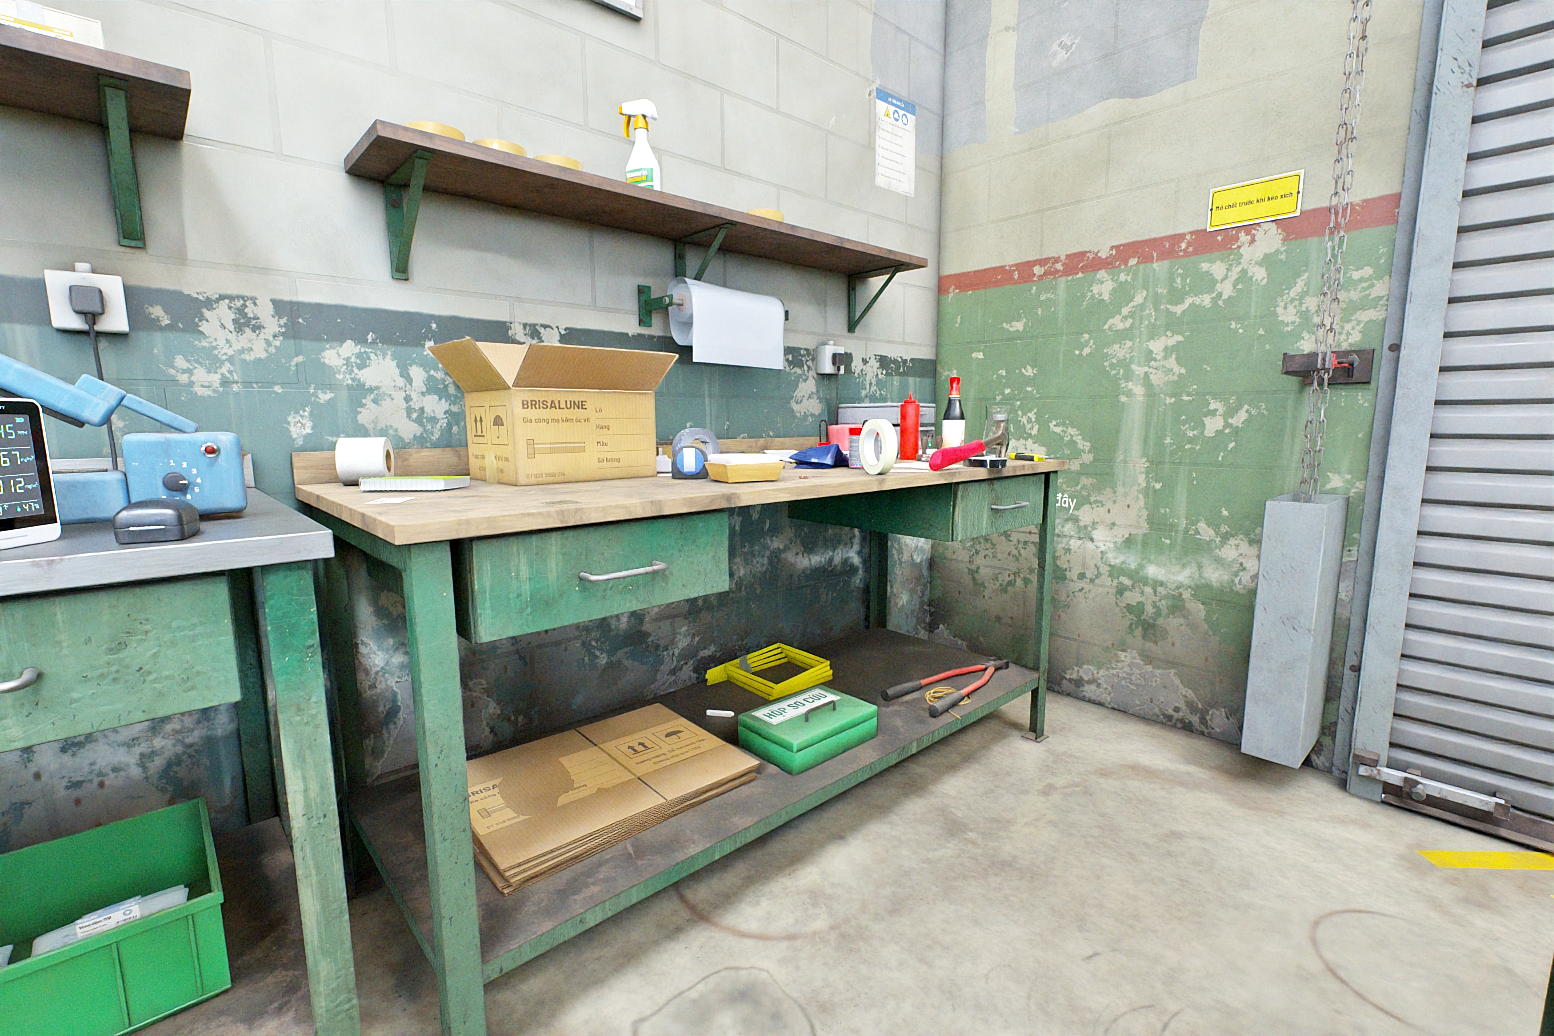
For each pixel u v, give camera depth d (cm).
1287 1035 106.5
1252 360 187.7
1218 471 196.3
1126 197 206.6
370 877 143.4
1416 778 163.0
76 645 64.9
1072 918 131.6
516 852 113.2
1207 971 118.9
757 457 128.9
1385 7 161.5
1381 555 165.6
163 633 69.0
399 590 116.2
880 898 137.2
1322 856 149.8
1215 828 160.1
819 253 194.6
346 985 83.6
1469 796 156.2
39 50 87.1
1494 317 149.9
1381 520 165.0
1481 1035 106.4
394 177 131.0
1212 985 115.9
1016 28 225.5
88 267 106.7
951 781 181.3
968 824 162.1
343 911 82.5
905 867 146.7
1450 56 148.8
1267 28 177.9
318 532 75.1
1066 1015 110.2
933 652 221.0
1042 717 204.3
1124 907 134.4
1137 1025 108.4
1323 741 184.8
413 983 117.0
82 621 65.0
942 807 169.2
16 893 96.6
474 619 91.3
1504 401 150.6
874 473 146.1
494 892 109.7
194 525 72.5
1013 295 235.7
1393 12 160.6
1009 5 226.5
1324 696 181.5
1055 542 233.8
